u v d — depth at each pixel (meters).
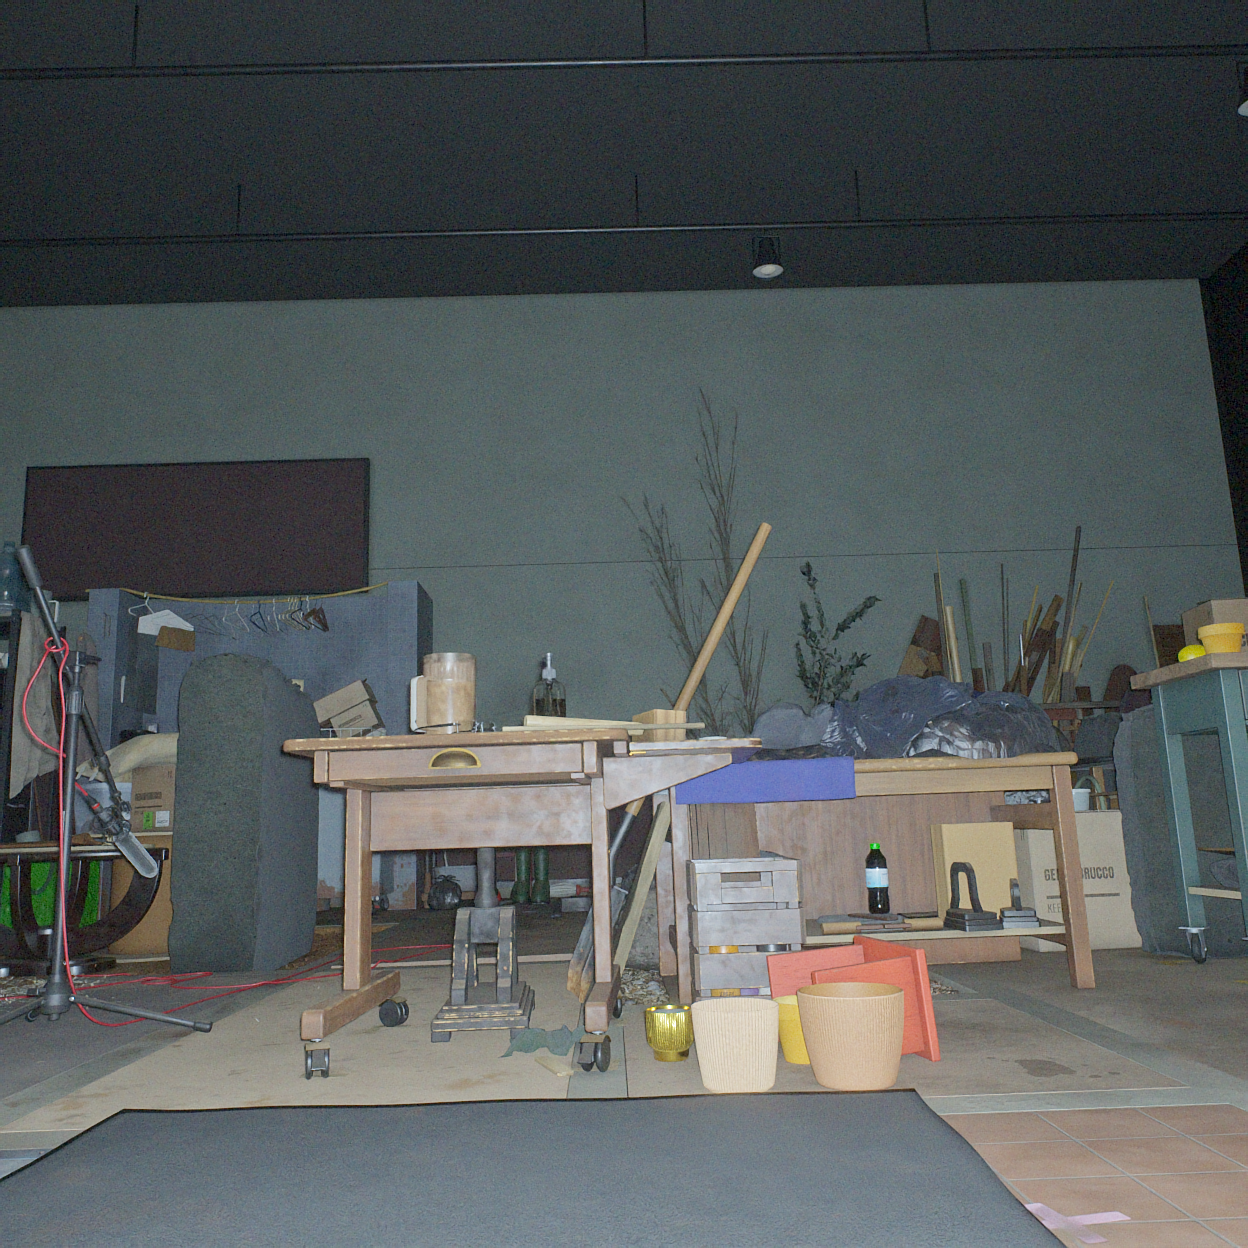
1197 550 7.947
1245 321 7.911
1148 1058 1.939
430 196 6.962
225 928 3.736
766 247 6.680
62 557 7.776
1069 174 6.953
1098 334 8.269
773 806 3.361
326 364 8.144
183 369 8.122
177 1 5.282
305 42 5.581
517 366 8.160
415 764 2.103
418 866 6.708
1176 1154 1.392
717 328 8.240
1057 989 2.738
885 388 8.162
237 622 7.370
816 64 5.868
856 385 8.164
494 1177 1.370
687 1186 1.311
